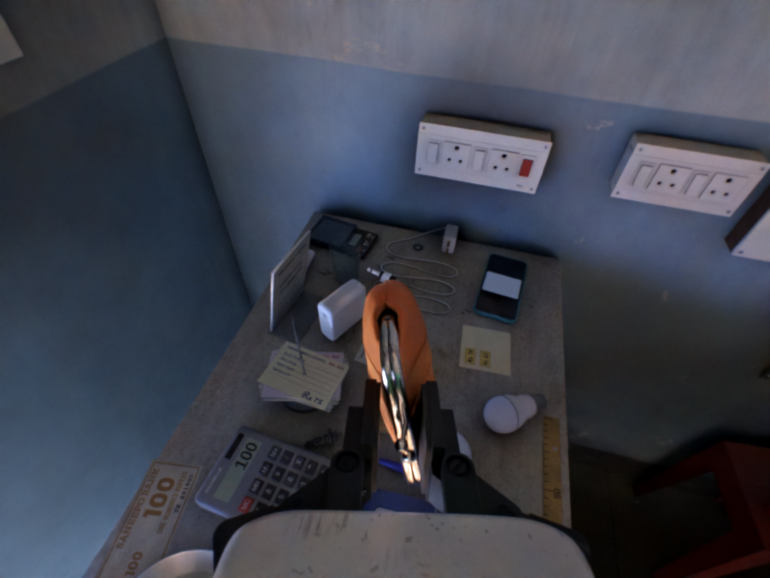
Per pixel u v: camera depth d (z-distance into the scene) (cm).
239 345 64.7
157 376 88.2
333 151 79.3
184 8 67.1
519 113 66.0
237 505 47.8
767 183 64.5
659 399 108.9
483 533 11.3
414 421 18.8
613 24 55.0
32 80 52.0
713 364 95.1
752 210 66.9
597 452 136.6
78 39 56.5
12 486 61.0
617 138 65.1
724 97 57.8
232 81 74.1
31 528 65.7
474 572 10.4
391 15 60.6
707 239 73.5
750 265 75.1
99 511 79.7
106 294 70.4
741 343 88.6
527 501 51.2
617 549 127.4
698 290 81.7
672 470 122.9
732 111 58.8
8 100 49.9
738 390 99.2
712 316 85.4
